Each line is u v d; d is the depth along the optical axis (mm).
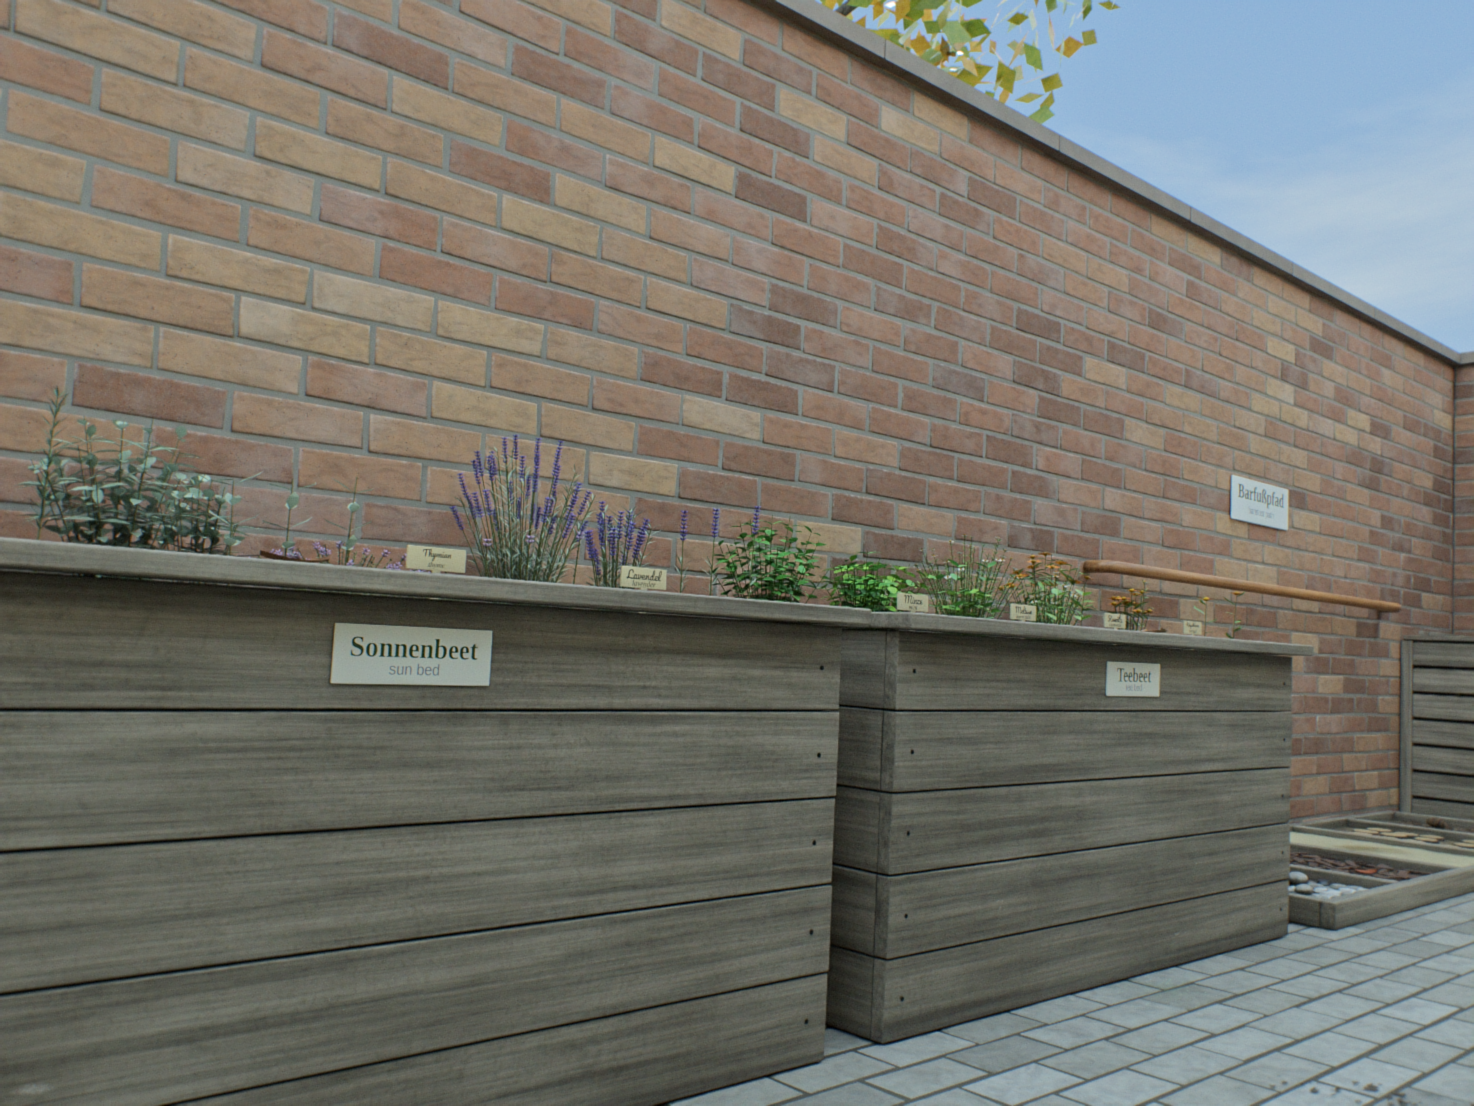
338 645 1470
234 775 1386
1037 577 3786
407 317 2400
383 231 2370
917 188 3445
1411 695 5635
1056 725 2463
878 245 3329
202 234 2146
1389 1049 2227
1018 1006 2361
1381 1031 2337
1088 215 4029
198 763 1361
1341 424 5323
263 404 2207
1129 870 2632
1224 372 4620
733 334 2973
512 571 2244
